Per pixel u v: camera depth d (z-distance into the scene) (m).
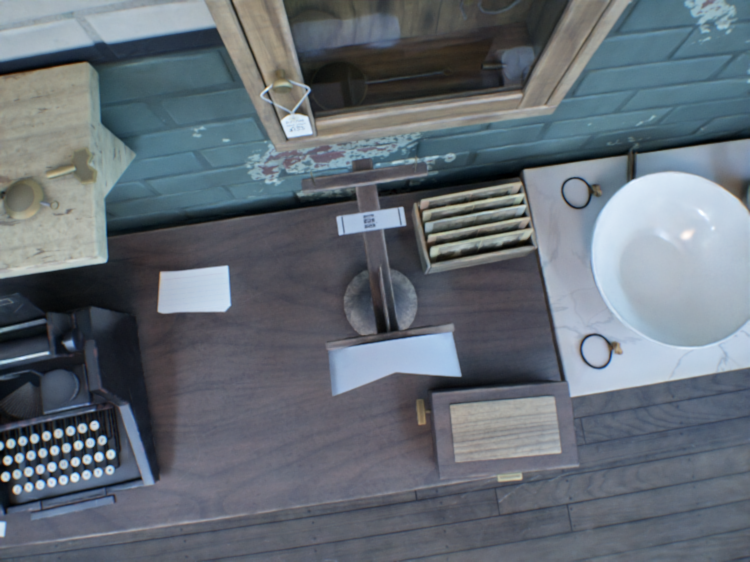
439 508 1.579
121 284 0.951
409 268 0.953
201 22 0.482
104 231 0.488
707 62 0.701
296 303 0.943
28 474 0.831
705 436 1.610
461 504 1.580
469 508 1.578
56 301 0.946
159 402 0.914
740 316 0.851
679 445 1.606
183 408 0.912
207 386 0.919
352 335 0.933
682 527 1.564
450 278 0.950
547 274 0.950
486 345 0.929
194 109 0.636
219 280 0.949
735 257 0.896
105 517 0.881
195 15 0.472
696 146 0.992
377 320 0.730
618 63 0.671
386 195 1.076
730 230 0.897
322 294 0.946
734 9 0.583
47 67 0.509
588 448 1.606
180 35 0.495
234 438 0.903
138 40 0.492
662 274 0.941
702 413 1.622
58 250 0.467
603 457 1.601
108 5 0.445
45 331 0.759
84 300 0.946
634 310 0.910
